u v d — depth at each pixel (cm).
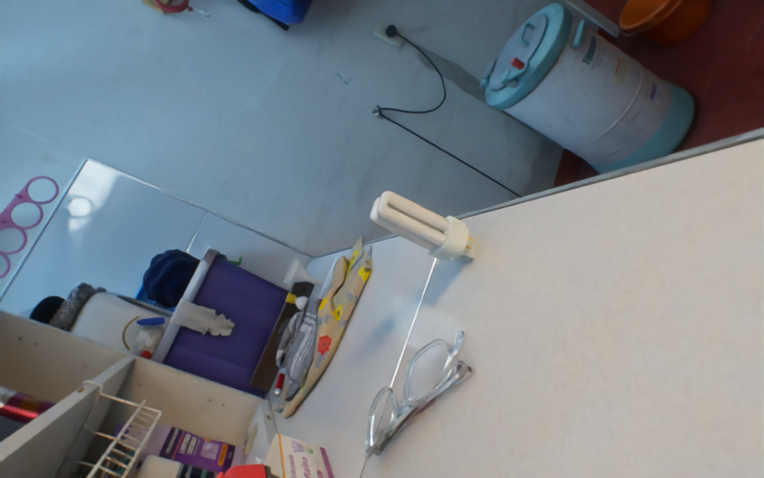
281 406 73.0
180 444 75.7
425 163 148.2
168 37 125.7
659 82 128.9
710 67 133.4
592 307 22.1
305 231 131.2
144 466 56.4
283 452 43.2
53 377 81.5
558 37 116.2
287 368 74.1
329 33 142.8
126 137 118.4
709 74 132.6
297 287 101.2
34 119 111.8
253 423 88.1
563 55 118.2
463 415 28.1
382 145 143.7
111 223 114.4
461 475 25.8
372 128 143.3
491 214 36.5
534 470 21.1
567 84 121.6
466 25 162.0
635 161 135.3
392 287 51.5
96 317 90.4
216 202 123.8
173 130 122.6
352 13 146.7
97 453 82.2
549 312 24.9
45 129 112.3
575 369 21.4
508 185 158.4
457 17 161.1
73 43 117.2
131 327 92.1
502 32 167.2
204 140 125.1
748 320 15.4
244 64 132.0
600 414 19.1
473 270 35.2
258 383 95.9
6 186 108.3
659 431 16.5
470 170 153.8
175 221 119.6
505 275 30.6
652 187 21.9
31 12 114.9
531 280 27.7
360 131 141.7
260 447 72.2
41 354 81.4
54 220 110.3
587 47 119.7
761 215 16.5
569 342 22.5
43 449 49.5
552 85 122.1
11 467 41.0
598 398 19.5
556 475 19.8
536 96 125.4
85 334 89.3
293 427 65.1
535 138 165.5
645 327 18.9
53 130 112.9
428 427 31.3
